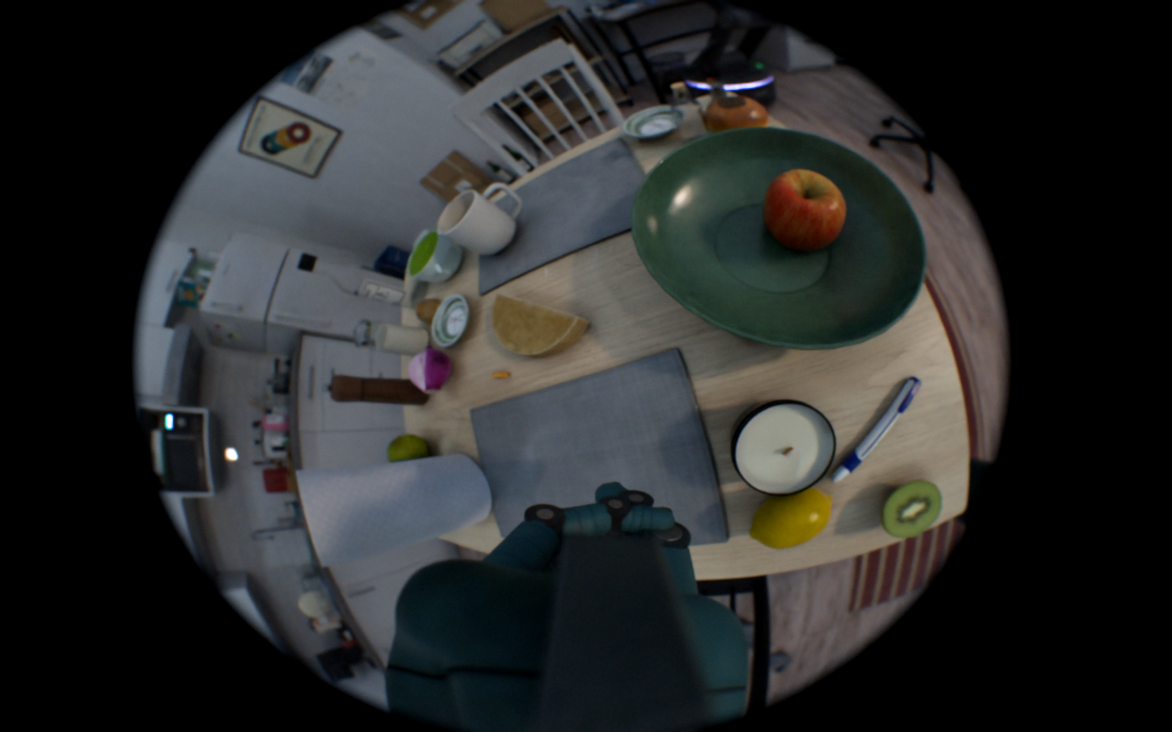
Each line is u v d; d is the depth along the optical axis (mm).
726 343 218
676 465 220
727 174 200
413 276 398
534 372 321
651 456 233
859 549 113
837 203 116
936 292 403
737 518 186
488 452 336
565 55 319
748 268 206
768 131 142
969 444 262
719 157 190
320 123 656
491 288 376
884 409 134
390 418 1408
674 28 650
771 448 153
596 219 299
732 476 198
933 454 94
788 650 396
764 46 511
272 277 881
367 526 184
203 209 578
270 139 545
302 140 696
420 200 1611
